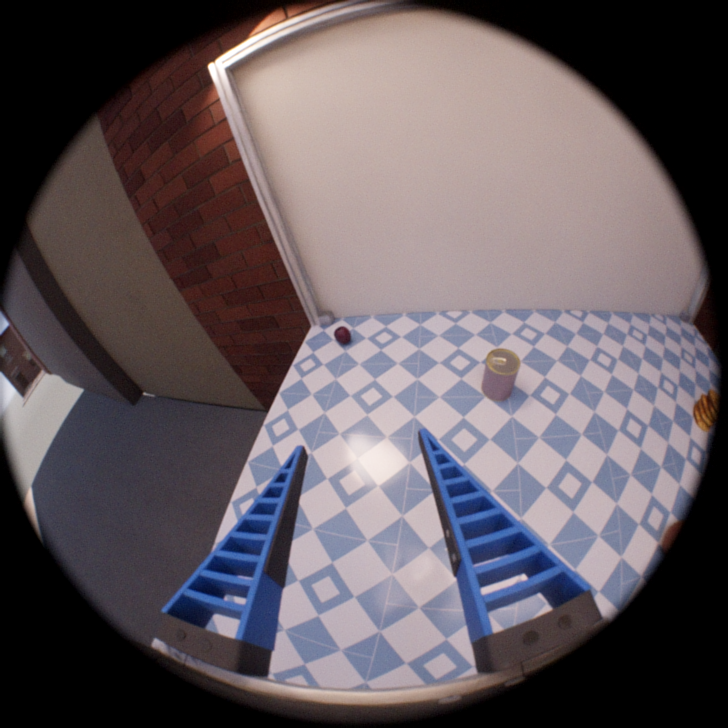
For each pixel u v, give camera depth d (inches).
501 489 14.72
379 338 29.43
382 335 29.69
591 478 12.43
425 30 8.16
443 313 29.93
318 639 9.86
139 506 49.69
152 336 54.24
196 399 75.80
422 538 13.99
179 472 56.71
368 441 20.46
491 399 19.96
